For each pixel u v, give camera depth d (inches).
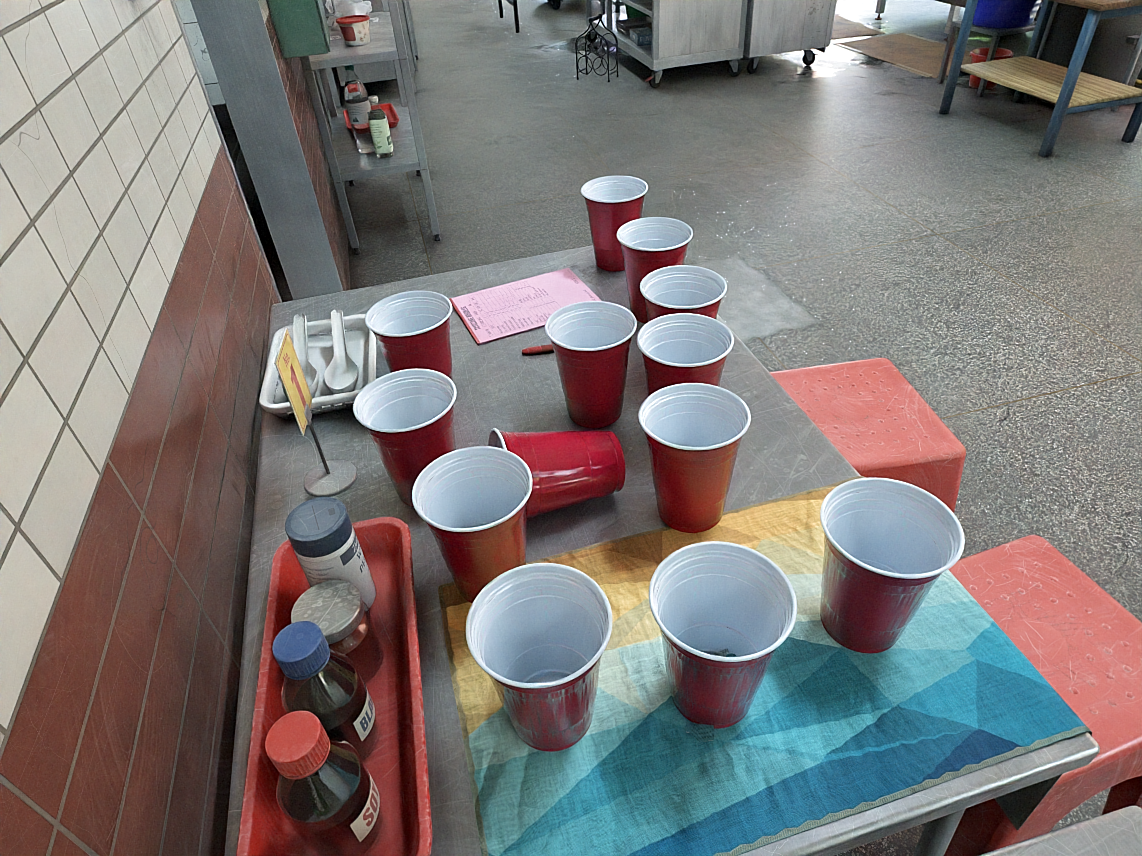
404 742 20.77
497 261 107.51
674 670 19.52
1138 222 104.22
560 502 26.52
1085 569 58.37
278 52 80.22
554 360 35.97
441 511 24.26
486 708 21.76
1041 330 84.77
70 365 19.98
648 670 22.38
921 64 173.97
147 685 20.42
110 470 20.97
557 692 17.82
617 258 41.99
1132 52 136.83
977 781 19.28
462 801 19.74
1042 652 33.27
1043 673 32.56
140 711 19.73
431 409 28.72
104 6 28.69
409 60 178.43
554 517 27.74
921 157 128.61
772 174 126.88
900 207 113.15
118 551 20.42
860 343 85.05
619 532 26.93
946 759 19.74
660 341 30.15
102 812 16.99
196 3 70.58
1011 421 72.76
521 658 21.50
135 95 30.08
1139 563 58.49
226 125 106.94
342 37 105.79
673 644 18.42
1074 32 137.88
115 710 18.50
